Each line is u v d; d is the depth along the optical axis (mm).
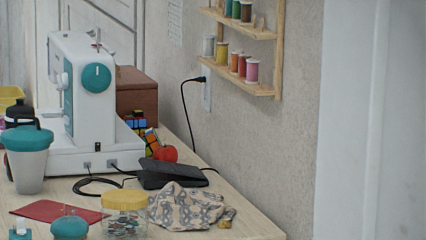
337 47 661
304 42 2260
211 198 2483
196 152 3033
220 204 2427
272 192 2491
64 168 2686
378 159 635
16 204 2501
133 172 2749
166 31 3245
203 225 2350
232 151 2740
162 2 3267
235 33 2663
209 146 2917
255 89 2392
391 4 609
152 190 2610
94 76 2617
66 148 2675
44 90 5330
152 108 3147
